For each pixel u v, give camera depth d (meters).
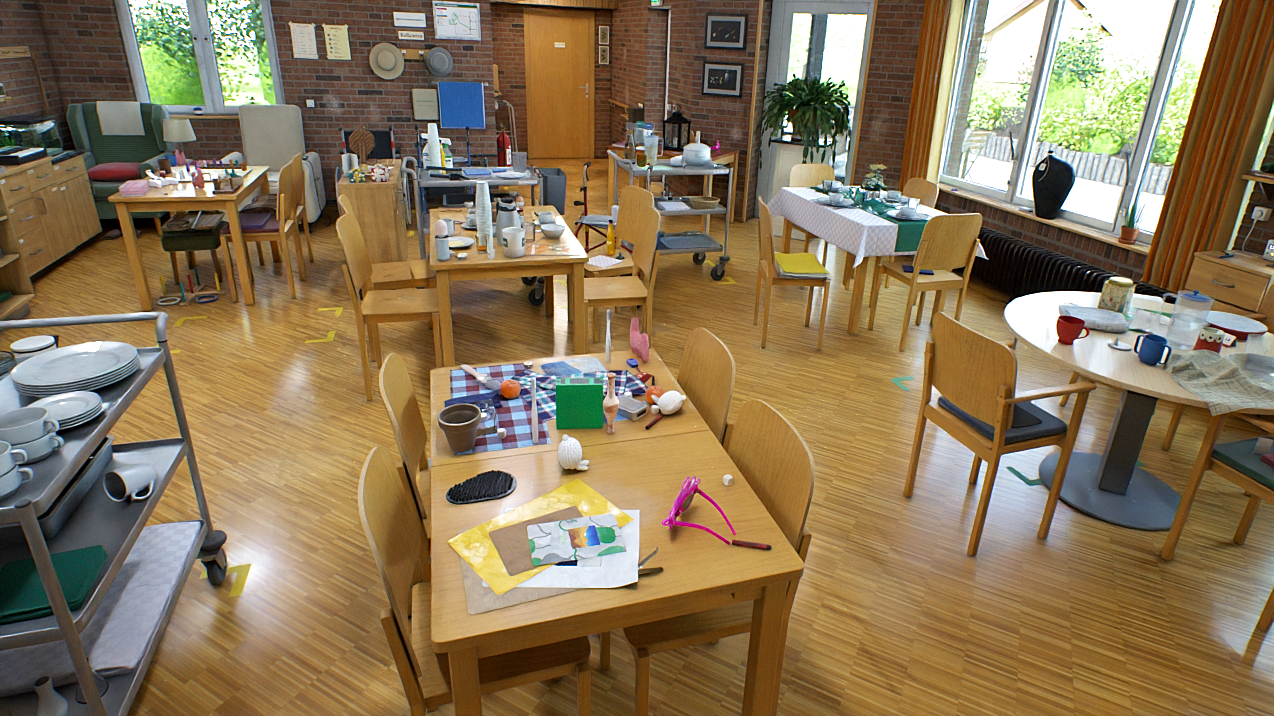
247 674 2.098
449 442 1.872
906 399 3.944
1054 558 2.746
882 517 2.940
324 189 7.236
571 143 11.055
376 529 1.509
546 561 1.501
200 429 3.339
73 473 1.537
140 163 6.310
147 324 4.446
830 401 3.883
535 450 1.913
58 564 1.652
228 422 3.408
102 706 1.576
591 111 10.955
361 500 1.437
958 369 2.654
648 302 3.932
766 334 4.477
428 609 1.748
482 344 4.389
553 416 2.085
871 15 6.739
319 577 2.480
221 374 3.865
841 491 3.100
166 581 2.042
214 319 4.568
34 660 1.777
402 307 3.628
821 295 5.529
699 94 7.454
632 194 4.626
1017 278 5.383
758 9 6.900
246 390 3.711
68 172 5.542
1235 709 2.137
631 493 1.751
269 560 2.547
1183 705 2.142
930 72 6.144
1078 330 2.790
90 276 5.209
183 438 2.187
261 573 2.486
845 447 3.443
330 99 6.962
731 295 5.440
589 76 10.774
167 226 5.008
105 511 1.881
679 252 5.544
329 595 2.404
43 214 5.106
